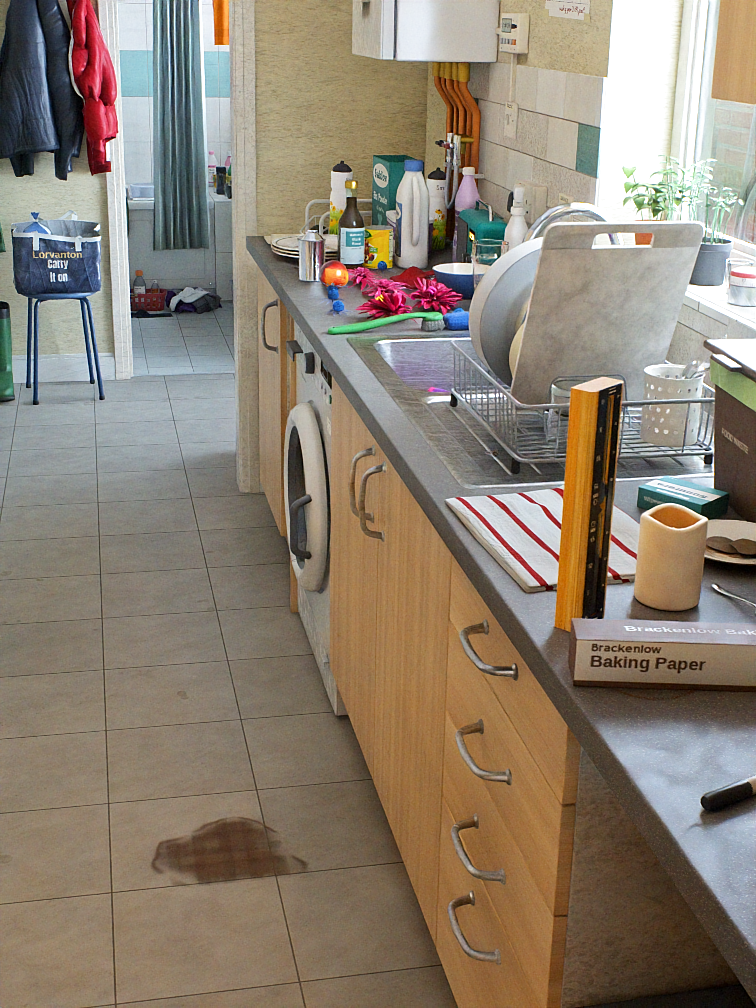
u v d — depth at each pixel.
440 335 2.823
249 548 4.135
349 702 2.834
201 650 3.476
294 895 2.526
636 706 1.335
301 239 3.336
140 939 2.399
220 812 2.781
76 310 5.833
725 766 1.231
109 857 2.627
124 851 2.646
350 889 2.546
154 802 2.811
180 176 7.252
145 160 7.892
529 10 3.275
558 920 1.555
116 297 5.831
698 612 1.547
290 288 3.278
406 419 2.251
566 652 1.444
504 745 1.712
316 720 3.147
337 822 2.755
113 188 5.678
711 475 2.000
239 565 4.008
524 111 3.326
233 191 4.316
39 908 2.475
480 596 1.788
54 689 3.264
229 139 7.947
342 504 2.796
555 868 1.535
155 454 4.980
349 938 2.412
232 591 3.830
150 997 2.259
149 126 7.835
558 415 1.963
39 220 5.619
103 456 4.946
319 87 4.221
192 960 2.349
